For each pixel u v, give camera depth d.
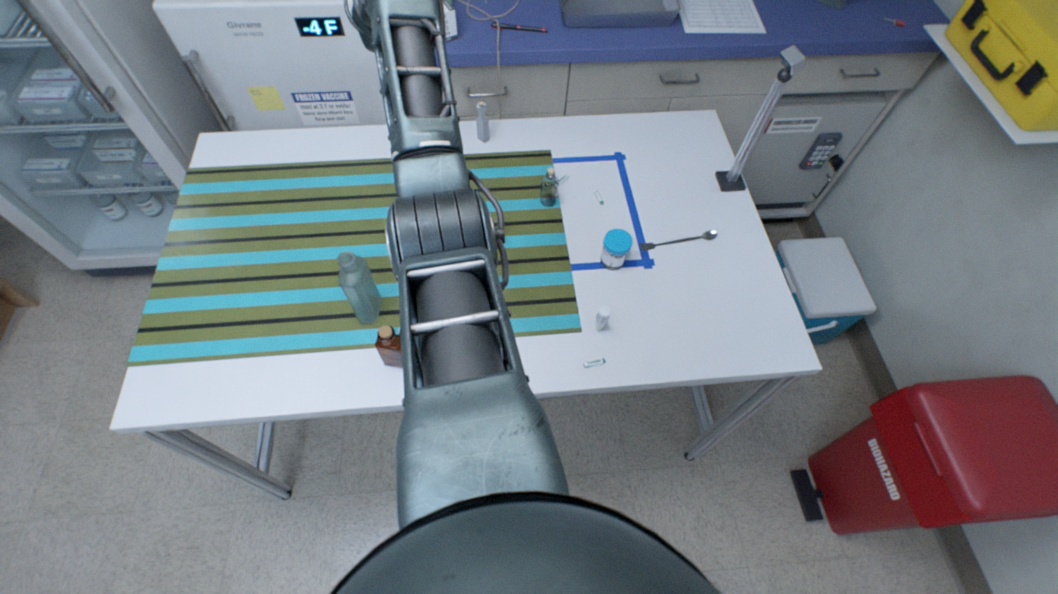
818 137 1.721
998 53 1.061
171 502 1.595
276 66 1.355
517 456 0.260
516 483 0.252
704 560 1.554
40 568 1.497
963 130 1.444
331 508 1.599
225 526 1.566
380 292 1.091
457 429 0.272
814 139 1.742
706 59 1.421
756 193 1.957
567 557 0.109
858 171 1.857
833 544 1.586
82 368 1.805
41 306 1.922
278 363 1.006
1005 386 1.201
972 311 1.450
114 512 1.577
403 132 0.466
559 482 0.255
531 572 0.105
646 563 0.115
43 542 1.531
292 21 1.258
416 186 0.455
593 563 0.109
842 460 1.506
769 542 1.584
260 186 1.229
